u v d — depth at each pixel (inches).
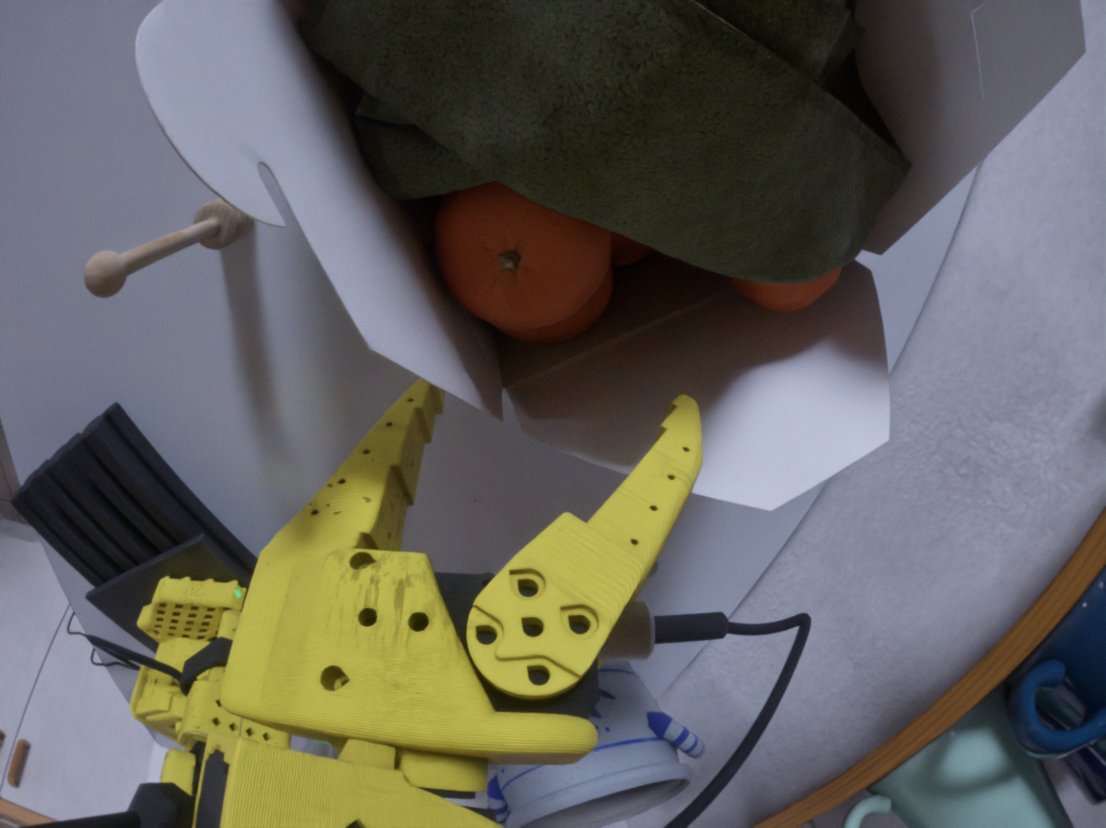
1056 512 7.46
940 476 11.04
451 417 10.02
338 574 2.79
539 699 2.46
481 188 4.43
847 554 13.74
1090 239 6.62
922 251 10.69
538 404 6.68
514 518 11.95
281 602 2.92
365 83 3.39
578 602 2.69
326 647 2.43
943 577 10.31
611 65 2.86
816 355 5.79
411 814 1.99
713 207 4.16
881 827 9.06
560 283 4.84
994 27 2.51
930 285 11.42
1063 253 7.47
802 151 3.60
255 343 8.11
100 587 8.42
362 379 9.08
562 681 2.41
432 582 2.83
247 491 9.69
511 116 3.40
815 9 2.33
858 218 4.70
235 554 9.92
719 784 2.13
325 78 3.50
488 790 13.97
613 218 4.15
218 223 5.97
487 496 11.36
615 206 3.99
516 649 2.49
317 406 9.12
